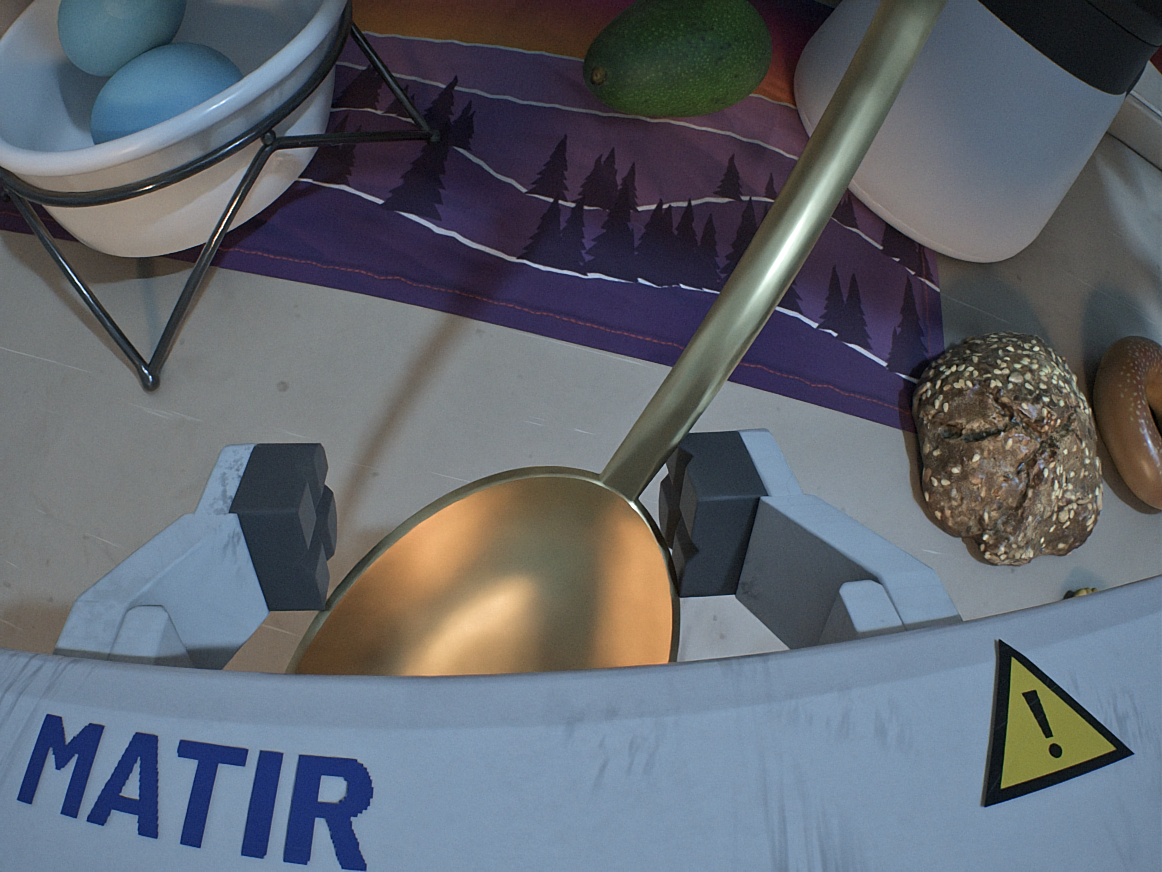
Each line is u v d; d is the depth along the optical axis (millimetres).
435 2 356
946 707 53
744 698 55
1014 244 322
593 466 270
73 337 255
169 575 74
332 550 103
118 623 65
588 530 105
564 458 270
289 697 53
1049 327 341
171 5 213
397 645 109
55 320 256
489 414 272
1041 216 307
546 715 53
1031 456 266
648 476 98
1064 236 376
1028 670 55
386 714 52
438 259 292
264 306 273
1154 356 309
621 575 105
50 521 227
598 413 278
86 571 224
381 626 106
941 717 52
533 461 268
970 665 56
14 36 198
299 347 270
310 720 51
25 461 233
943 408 280
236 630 87
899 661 58
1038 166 271
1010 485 266
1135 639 57
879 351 311
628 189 321
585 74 303
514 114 329
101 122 214
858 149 93
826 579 84
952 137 278
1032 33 222
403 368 273
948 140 280
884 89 95
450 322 283
